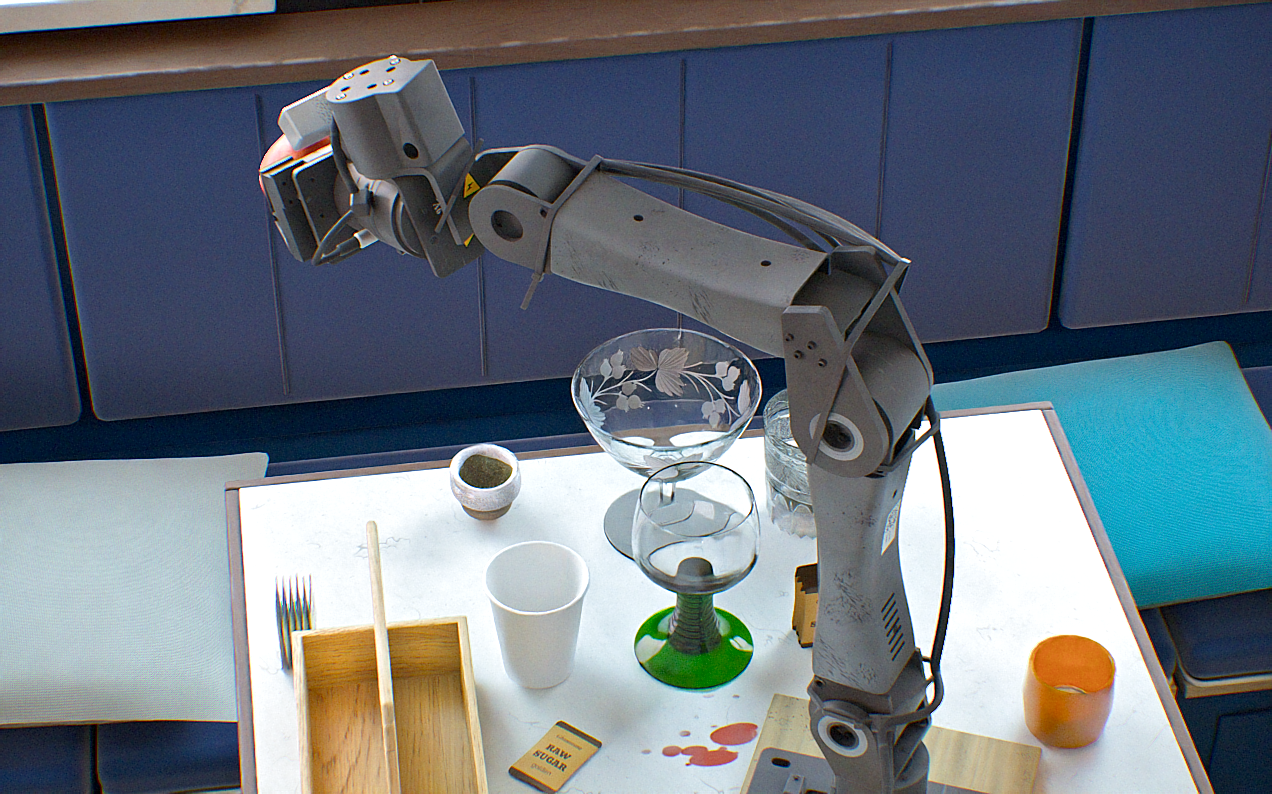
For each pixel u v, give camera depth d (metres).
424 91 1.780
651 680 2.099
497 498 2.204
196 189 2.585
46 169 2.582
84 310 2.655
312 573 2.190
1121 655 2.119
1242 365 2.918
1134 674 2.103
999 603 2.163
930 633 2.137
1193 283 2.837
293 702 2.082
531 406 2.854
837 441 1.734
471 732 1.974
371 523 1.979
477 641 2.131
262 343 2.709
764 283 1.705
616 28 2.523
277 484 2.274
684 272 1.721
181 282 2.649
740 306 1.712
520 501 2.256
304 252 1.914
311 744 2.039
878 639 1.839
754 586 2.178
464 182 1.811
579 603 2.048
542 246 1.764
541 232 1.762
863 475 1.731
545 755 2.033
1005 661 2.114
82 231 2.596
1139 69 2.659
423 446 2.818
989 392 2.670
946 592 1.858
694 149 2.641
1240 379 2.728
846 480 1.757
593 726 2.062
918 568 2.194
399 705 2.069
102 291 2.642
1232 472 2.568
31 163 2.543
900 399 1.724
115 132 2.534
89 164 2.551
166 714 2.387
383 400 2.820
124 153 2.549
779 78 2.604
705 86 2.598
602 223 1.744
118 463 2.598
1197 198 2.768
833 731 1.893
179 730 2.439
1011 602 2.164
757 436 2.320
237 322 2.688
